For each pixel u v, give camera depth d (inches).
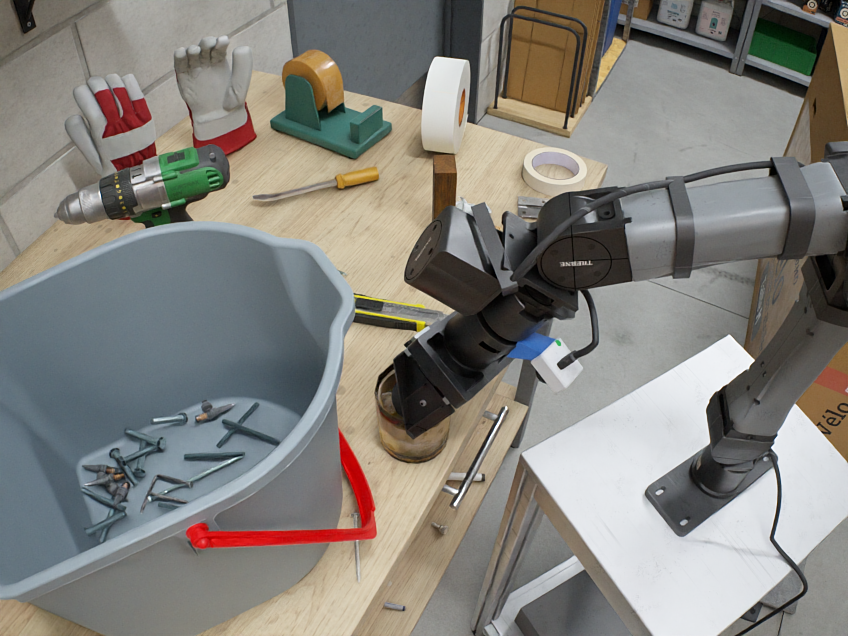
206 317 25.96
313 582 24.39
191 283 24.56
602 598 47.89
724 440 24.38
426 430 24.79
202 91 39.10
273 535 18.23
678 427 30.87
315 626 23.17
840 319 18.29
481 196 40.19
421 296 34.56
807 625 53.22
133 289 23.73
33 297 21.27
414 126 45.51
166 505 24.91
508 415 61.05
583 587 48.59
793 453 29.57
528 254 19.99
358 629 23.75
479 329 21.65
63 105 36.22
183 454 27.95
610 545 26.90
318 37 69.03
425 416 24.59
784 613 54.41
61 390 24.52
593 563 27.20
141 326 25.03
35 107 34.23
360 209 39.32
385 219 38.69
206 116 40.55
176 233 22.76
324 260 21.49
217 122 41.15
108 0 35.89
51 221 38.89
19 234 36.69
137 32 39.29
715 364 33.45
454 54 100.70
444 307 34.05
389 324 32.82
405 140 44.30
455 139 40.95
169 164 27.79
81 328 23.36
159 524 15.23
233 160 42.96
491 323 21.35
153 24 40.27
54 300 21.90
